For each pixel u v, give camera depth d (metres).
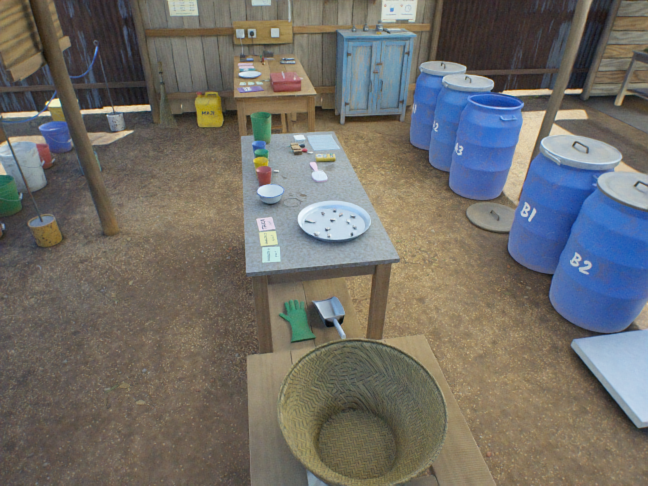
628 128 5.253
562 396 2.120
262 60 4.513
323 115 5.509
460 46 5.817
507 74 6.159
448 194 3.815
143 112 5.555
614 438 1.938
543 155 2.672
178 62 4.969
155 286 2.772
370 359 1.398
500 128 3.347
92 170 2.937
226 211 3.544
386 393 1.368
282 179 2.267
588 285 2.349
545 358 2.315
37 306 2.609
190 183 3.945
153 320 2.524
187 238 3.220
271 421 1.280
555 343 2.403
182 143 4.718
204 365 2.261
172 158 4.393
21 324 2.485
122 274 2.868
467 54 5.903
